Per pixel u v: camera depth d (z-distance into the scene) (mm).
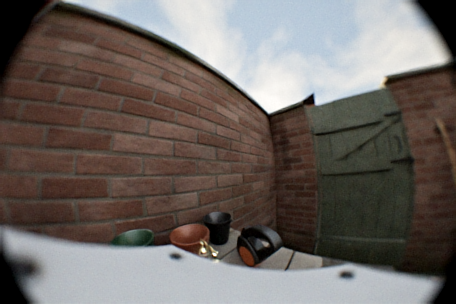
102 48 141
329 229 665
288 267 187
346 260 476
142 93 290
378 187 406
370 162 466
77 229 113
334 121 678
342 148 652
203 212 447
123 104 243
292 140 1004
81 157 151
